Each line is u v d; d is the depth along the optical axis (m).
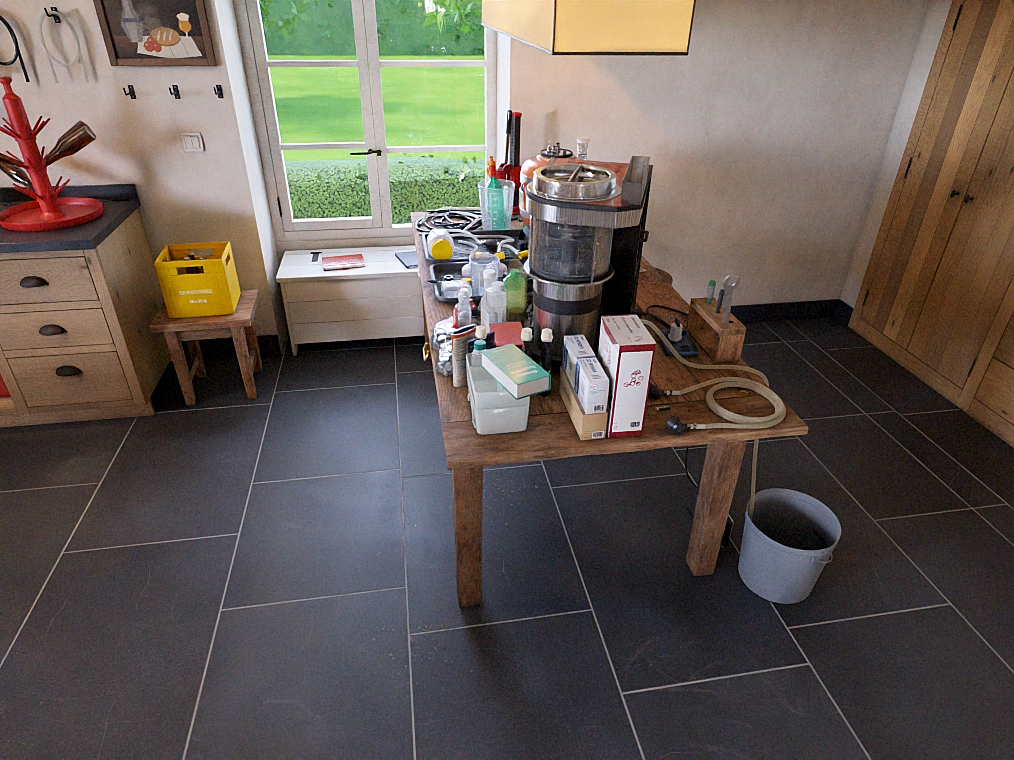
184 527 2.429
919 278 3.401
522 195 2.697
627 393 1.598
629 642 2.036
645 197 1.866
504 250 2.806
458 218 3.185
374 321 3.528
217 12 2.732
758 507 2.274
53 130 2.836
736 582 2.249
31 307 2.646
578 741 1.767
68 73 2.739
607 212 1.632
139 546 2.344
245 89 3.165
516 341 1.869
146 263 3.089
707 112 3.292
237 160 3.026
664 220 3.555
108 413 3.000
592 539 2.412
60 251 2.555
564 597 2.181
